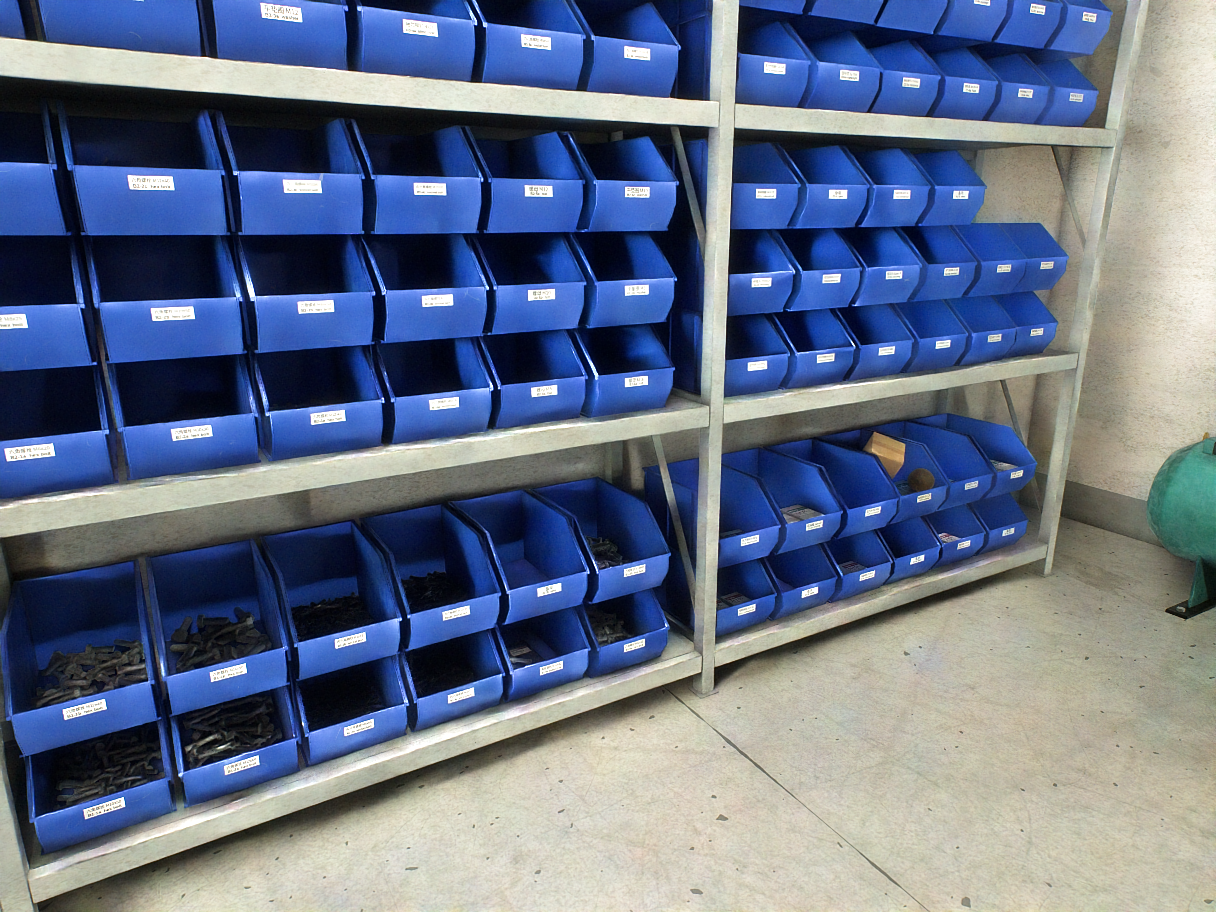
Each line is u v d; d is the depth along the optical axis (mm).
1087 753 1920
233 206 1430
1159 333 3001
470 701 1817
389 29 1390
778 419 2741
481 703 1852
